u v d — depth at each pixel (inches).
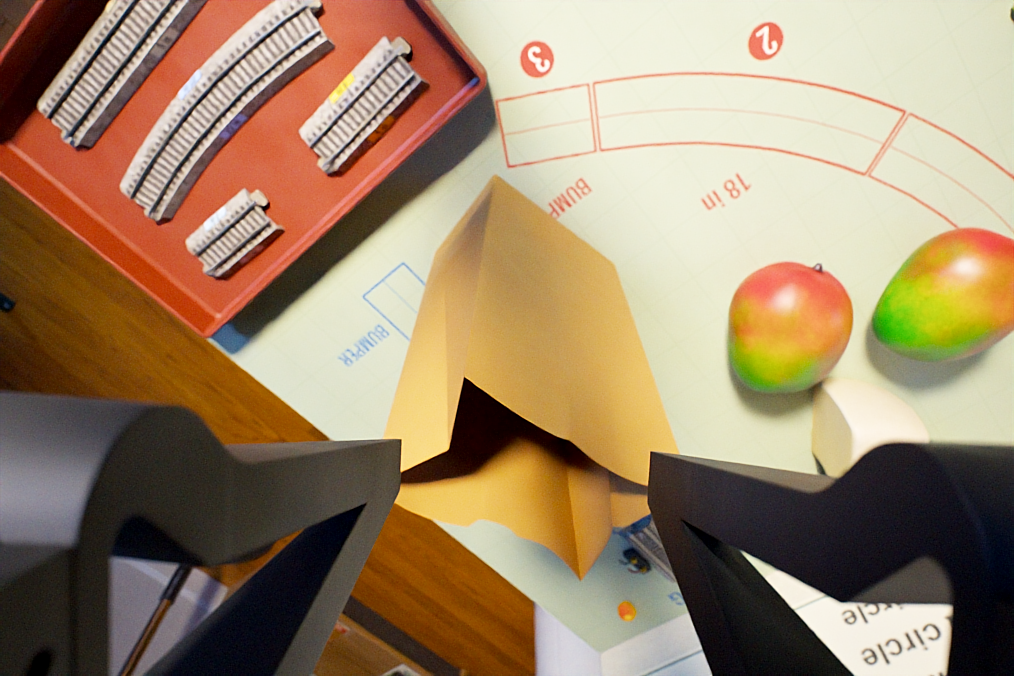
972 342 19.09
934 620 23.69
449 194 20.41
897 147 19.42
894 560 2.00
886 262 21.36
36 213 56.46
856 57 18.16
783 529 2.68
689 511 3.77
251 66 18.04
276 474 2.81
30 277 59.70
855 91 18.62
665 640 30.79
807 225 20.74
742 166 19.80
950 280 18.72
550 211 20.64
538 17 17.77
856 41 17.95
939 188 20.05
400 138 19.37
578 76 18.54
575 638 71.54
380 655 81.69
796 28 17.80
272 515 2.79
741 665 3.01
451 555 78.25
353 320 22.84
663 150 19.58
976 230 19.00
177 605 76.18
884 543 2.05
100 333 62.73
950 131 19.16
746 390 24.11
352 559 3.79
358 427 25.34
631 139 19.43
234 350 23.57
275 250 21.33
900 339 20.11
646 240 21.10
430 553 78.13
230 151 19.66
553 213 20.67
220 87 18.37
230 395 66.34
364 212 20.76
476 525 28.04
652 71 18.44
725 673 3.18
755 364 20.28
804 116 19.00
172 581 66.47
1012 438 25.08
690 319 22.59
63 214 19.84
